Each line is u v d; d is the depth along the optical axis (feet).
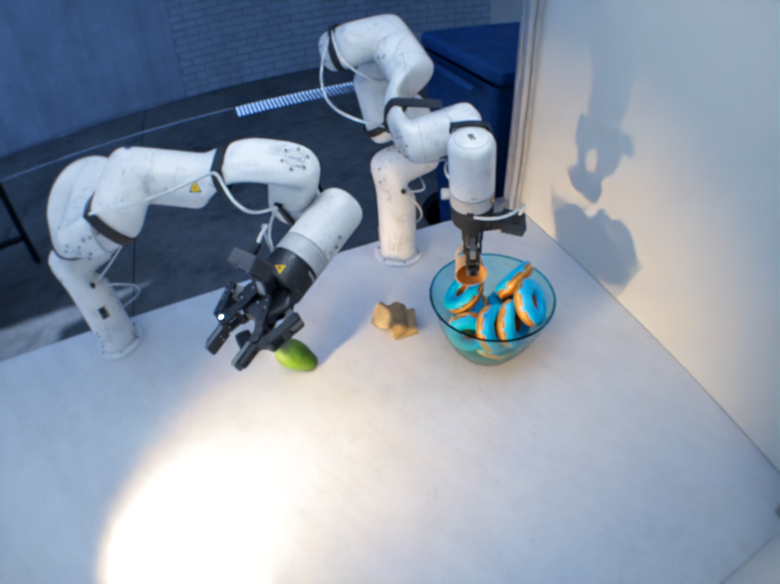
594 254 3.999
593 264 4.051
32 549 2.418
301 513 2.710
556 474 2.831
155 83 13.937
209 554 2.508
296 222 2.353
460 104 2.572
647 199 3.249
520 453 2.952
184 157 2.234
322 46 3.072
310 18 14.615
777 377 2.559
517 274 3.234
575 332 3.659
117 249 3.276
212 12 13.260
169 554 2.491
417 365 3.492
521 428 3.083
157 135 12.602
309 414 3.216
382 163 3.646
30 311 7.594
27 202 10.513
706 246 2.872
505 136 5.935
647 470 2.793
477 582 2.388
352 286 4.115
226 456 2.985
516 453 2.954
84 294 3.168
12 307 7.686
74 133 13.499
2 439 2.994
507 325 3.081
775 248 2.379
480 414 3.176
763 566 1.688
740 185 2.489
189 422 3.171
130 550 2.488
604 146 3.482
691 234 2.965
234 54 14.410
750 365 2.751
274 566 2.472
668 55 2.644
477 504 2.723
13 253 8.937
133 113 14.111
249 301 2.168
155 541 2.544
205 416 3.208
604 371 3.377
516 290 3.107
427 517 2.679
